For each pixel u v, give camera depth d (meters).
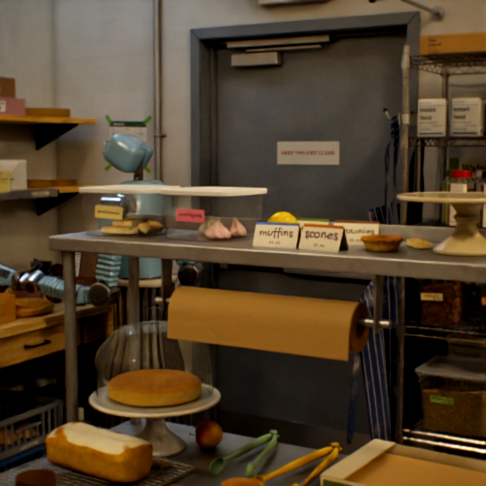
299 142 3.914
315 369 3.978
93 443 1.667
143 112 4.189
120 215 1.800
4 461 3.328
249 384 4.159
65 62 4.396
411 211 3.371
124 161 3.314
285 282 4.014
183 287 1.736
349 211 3.826
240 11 3.882
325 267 1.527
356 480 1.633
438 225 3.176
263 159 4.012
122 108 4.248
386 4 3.550
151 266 3.312
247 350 4.147
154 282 3.317
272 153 3.987
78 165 4.415
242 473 1.763
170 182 4.149
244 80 4.024
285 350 1.589
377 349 3.107
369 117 3.742
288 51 3.901
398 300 3.094
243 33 3.869
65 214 4.486
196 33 3.988
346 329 1.530
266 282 4.063
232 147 4.087
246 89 4.023
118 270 3.262
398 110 3.676
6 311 3.275
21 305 3.515
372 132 3.741
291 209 3.965
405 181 3.039
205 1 3.965
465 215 1.515
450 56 3.020
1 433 3.474
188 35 4.026
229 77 4.061
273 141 3.979
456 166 3.321
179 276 3.588
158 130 4.124
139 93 4.190
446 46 2.971
